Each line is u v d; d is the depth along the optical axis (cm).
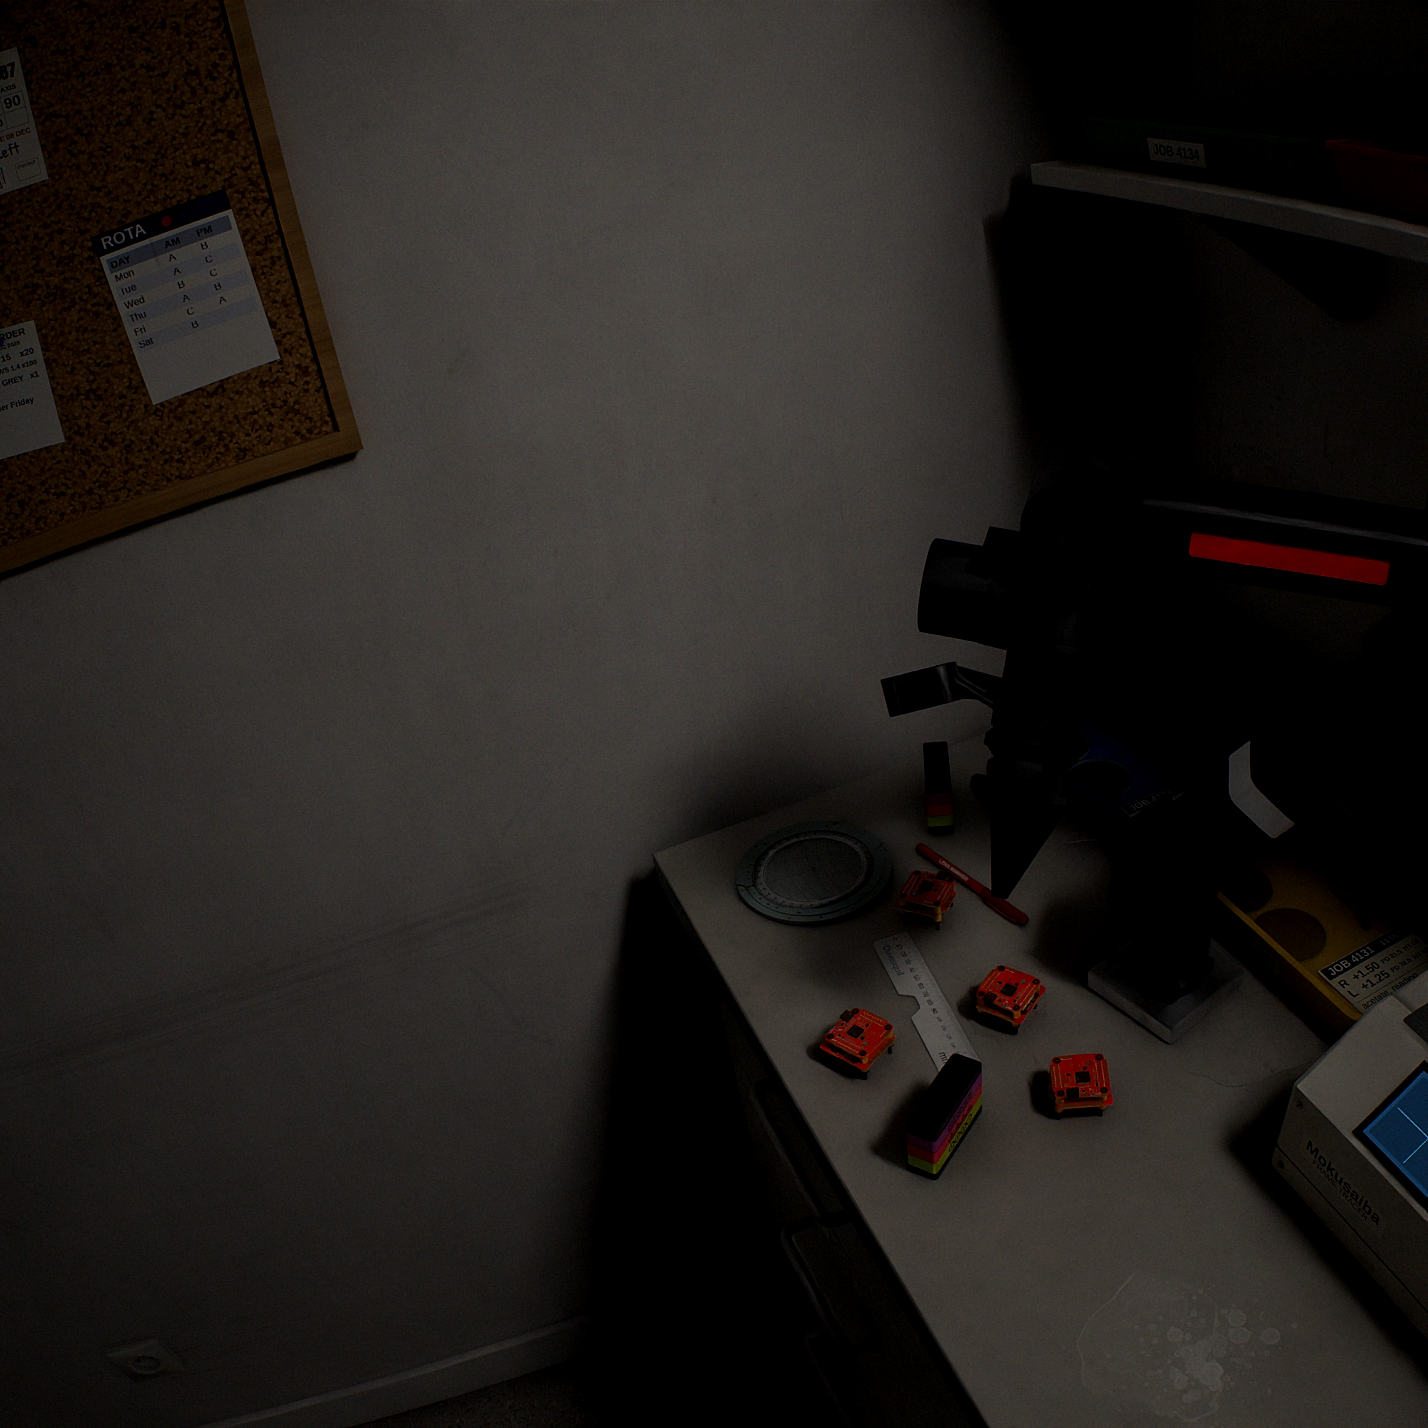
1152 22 93.7
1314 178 65.6
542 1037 127.0
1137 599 125.8
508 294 89.9
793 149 91.2
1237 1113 74.9
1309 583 62.5
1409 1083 59.7
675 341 96.1
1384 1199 57.9
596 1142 137.9
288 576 94.7
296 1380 144.2
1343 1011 75.1
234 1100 117.8
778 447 103.7
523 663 105.5
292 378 86.4
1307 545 61.4
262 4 73.1
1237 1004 83.3
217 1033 113.1
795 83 88.5
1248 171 68.8
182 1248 125.7
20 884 98.6
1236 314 100.4
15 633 88.6
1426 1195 55.1
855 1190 77.0
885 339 102.0
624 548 103.5
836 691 118.0
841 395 103.2
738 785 119.5
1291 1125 66.2
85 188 74.3
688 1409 148.0
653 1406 149.2
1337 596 62.3
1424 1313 55.4
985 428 109.5
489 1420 150.3
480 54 80.1
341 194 82.0
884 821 111.0
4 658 89.1
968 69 92.0
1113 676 119.3
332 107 78.6
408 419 92.0
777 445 103.6
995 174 97.5
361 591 97.4
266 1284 132.9
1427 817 93.9
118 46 70.2
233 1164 121.9
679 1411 147.9
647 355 96.0
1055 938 93.7
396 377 90.1
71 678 92.0
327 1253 133.3
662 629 108.5
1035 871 101.0
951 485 111.2
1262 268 94.6
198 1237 125.6
